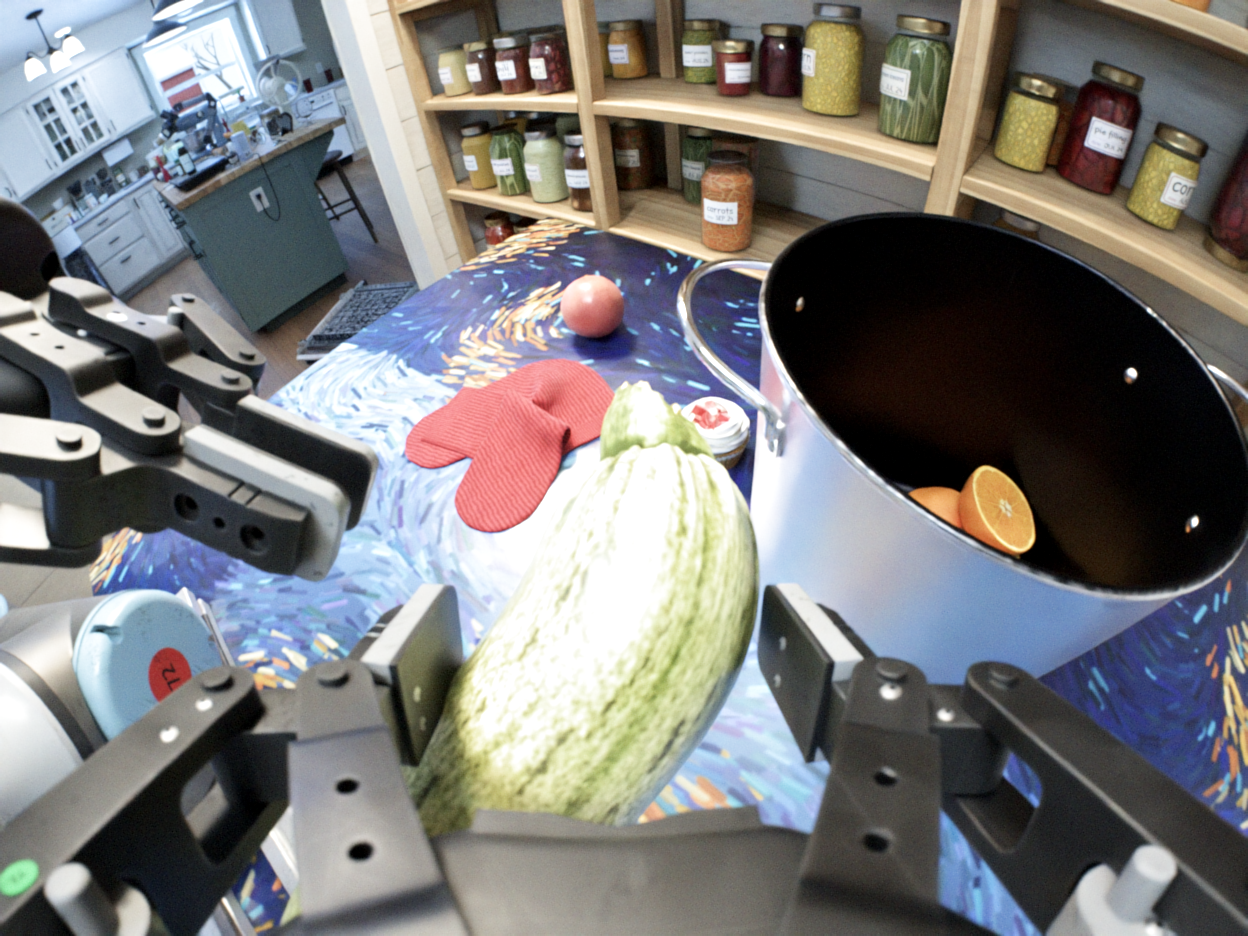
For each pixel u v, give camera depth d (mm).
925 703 62
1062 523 297
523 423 515
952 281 298
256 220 2082
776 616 105
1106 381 245
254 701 62
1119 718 280
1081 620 134
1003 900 224
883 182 820
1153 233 414
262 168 1964
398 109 1075
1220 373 177
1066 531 291
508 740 86
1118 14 316
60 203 2795
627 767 88
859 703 64
